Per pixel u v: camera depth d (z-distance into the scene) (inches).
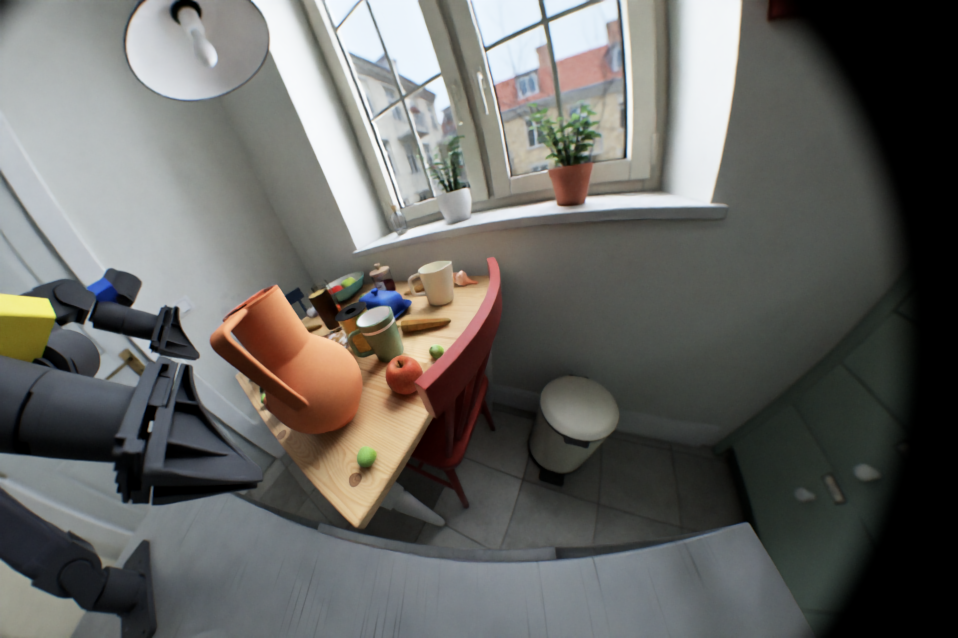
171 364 4.95
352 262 37.21
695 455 16.18
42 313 2.15
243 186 32.83
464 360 9.26
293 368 9.50
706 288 10.26
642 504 16.47
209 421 5.05
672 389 16.79
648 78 7.72
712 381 12.89
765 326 7.43
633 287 14.93
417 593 4.92
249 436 39.72
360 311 16.72
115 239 18.63
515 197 24.07
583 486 22.10
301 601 5.22
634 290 15.01
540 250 18.93
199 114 22.39
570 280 18.83
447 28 13.05
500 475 28.71
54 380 2.08
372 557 6.29
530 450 28.92
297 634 4.22
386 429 11.53
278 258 42.14
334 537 7.26
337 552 6.69
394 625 4.22
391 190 33.41
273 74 17.57
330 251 38.50
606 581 3.26
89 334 17.49
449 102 19.09
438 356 14.35
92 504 15.75
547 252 18.61
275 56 15.77
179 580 5.94
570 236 16.24
